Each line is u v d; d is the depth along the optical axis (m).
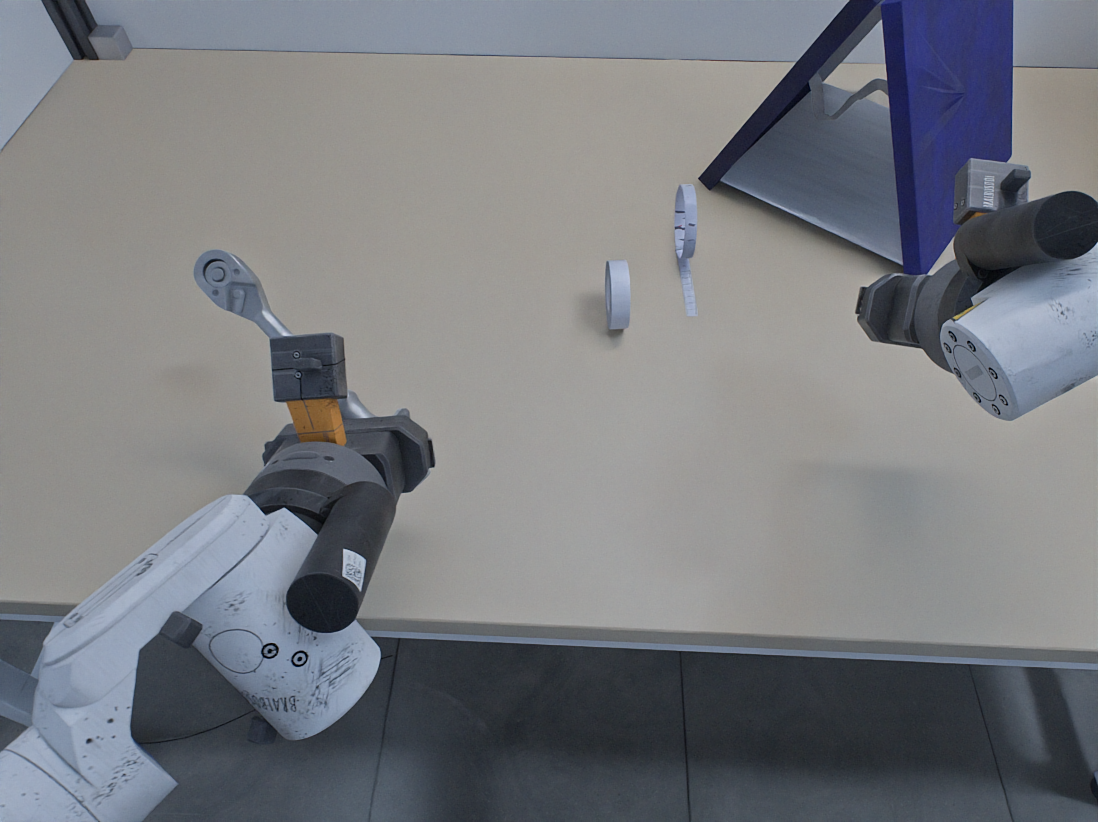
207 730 1.249
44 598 0.638
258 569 0.364
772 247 0.890
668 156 0.995
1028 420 0.742
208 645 0.362
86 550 0.664
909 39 0.697
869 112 1.023
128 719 0.323
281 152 1.004
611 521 0.678
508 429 0.738
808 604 0.632
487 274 0.866
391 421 0.555
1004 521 0.677
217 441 0.731
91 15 1.120
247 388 0.770
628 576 0.647
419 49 1.142
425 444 0.559
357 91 1.088
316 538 0.388
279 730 0.389
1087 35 1.078
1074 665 0.667
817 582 0.643
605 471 0.709
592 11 1.084
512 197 0.947
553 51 1.135
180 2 1.102
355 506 0.406
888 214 0.902
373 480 0.484
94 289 0.854
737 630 0.619
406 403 0.757
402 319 0.825
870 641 0.615
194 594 0.344
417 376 0.778
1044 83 1.093
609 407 0.753
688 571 0.650
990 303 0.409
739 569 0.651
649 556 0.658
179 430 0.739
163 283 0.859
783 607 0.630
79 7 1.100
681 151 1.001
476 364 0.787
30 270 0.873
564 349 0.798
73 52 1.130
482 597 0.637
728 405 0.754
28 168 0.986
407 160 0.992
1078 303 0.385
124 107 1.067
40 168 0.986
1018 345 0.388
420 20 1.106
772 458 0.717
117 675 0.322
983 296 0.429
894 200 0.917
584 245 0.894
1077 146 1.003
